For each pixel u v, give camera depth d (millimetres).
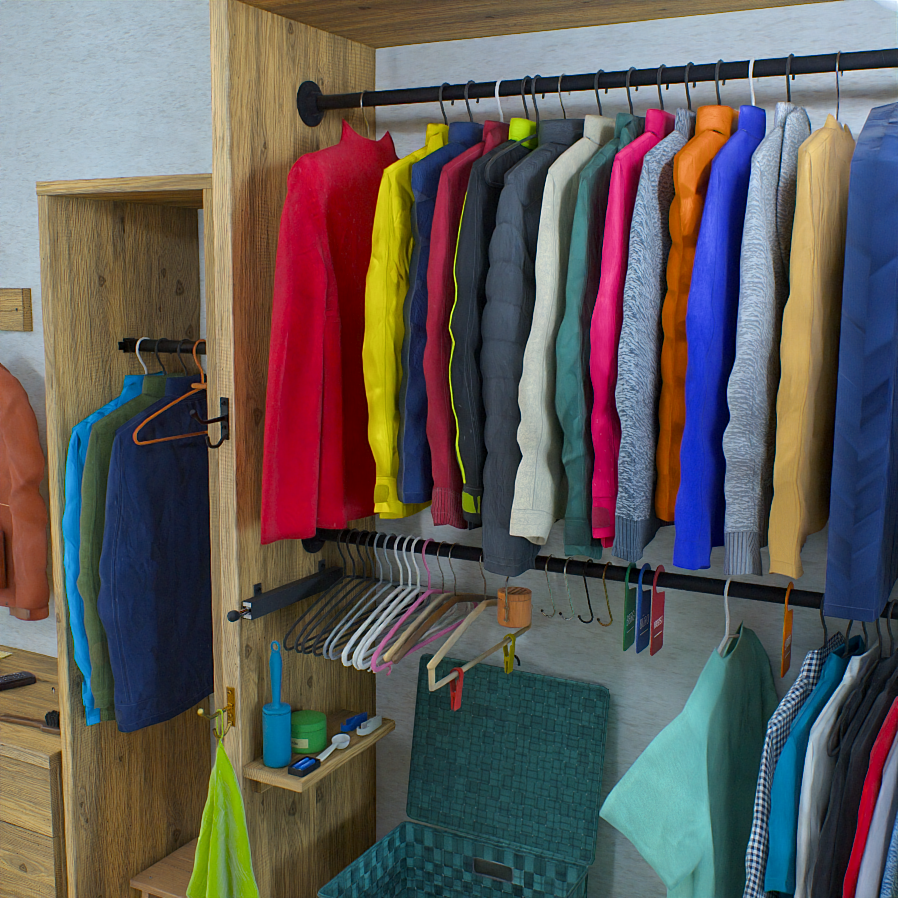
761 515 1664
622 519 1661
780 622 2073
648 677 2211
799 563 1607
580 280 1686
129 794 2539
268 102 2022
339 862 2442
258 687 2135
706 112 1723
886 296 1474
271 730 2085
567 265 1758
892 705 1675
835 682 1730
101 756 2452
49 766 2385
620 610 2221
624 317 1631
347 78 2234
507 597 2029
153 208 2460
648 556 2179
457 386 1764
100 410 2303
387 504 1894
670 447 1675
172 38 2565
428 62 2267
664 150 1674
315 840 2352
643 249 1627
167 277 2516
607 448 1696
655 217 1662
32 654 3024
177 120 2588
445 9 1973
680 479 1688
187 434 2311
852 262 1489
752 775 2009
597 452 1705
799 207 1523
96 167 2723
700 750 1697
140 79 2624
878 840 1601
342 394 1965
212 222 2013
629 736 2246
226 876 2125
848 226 1486
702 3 1912
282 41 2043
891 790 1618
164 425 2291
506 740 2299
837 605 1556
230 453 2022
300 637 2064
